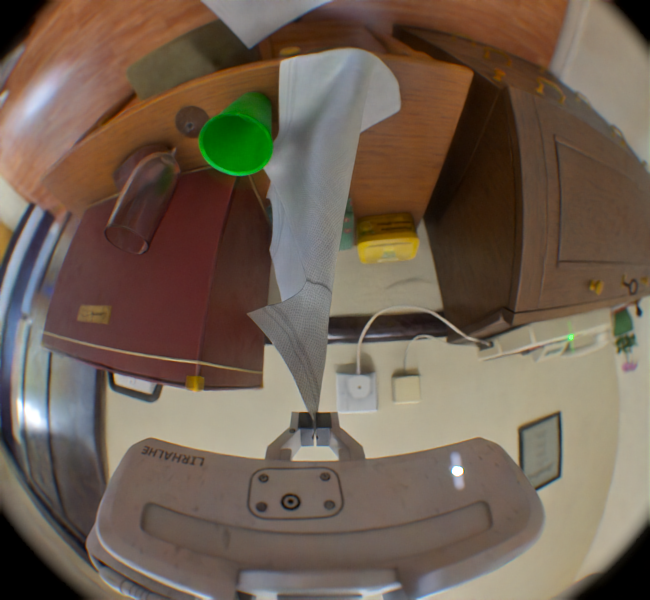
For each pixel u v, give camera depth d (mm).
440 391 466
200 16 398
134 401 473
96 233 304
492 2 289
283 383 496
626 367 305
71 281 266
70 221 776
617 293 249
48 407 384
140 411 463
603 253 233
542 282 254
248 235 365
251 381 343
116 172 271
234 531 52
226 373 265
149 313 233
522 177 222
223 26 260
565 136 195
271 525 56
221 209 288
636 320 328
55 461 292
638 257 224
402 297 563
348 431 446
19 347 738
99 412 418
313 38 570
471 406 443
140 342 218
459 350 500
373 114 267
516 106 195
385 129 296
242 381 310
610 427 310
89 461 327
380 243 461
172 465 73
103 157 263
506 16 321
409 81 222
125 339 220
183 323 226
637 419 217
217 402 480
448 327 493
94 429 377
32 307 560
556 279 251
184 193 311
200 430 450
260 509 63
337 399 453
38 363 455
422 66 199
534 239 240
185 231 278
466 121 322
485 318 337
